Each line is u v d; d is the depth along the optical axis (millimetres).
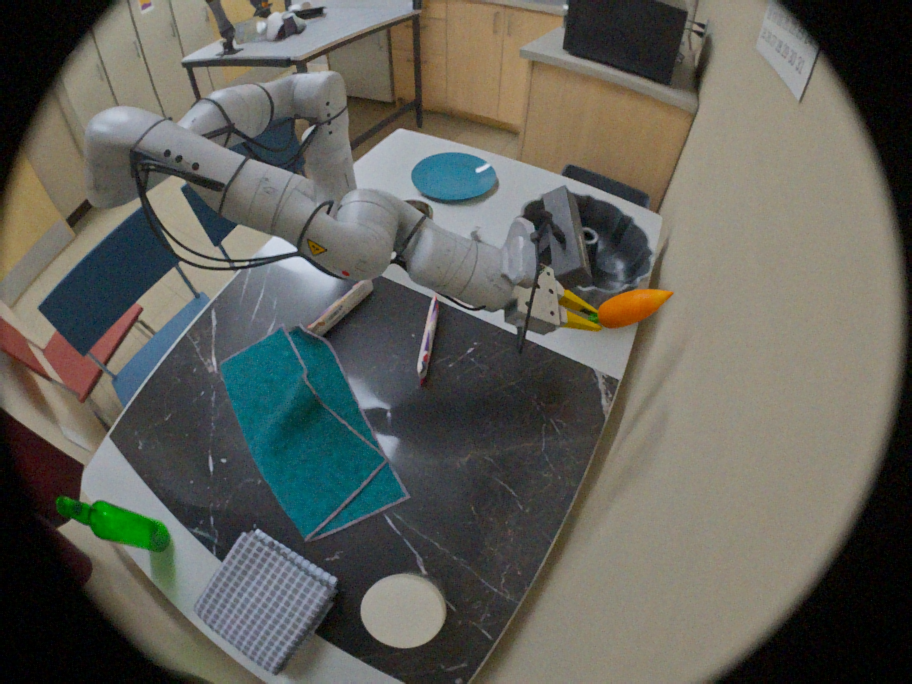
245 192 349
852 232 147
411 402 613
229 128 436
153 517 475
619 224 752
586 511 537
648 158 1154
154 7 1491
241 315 704
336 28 1562
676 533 242
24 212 1480
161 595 485
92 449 859
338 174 765
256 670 353
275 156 1073
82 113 1476
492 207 873
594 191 920
